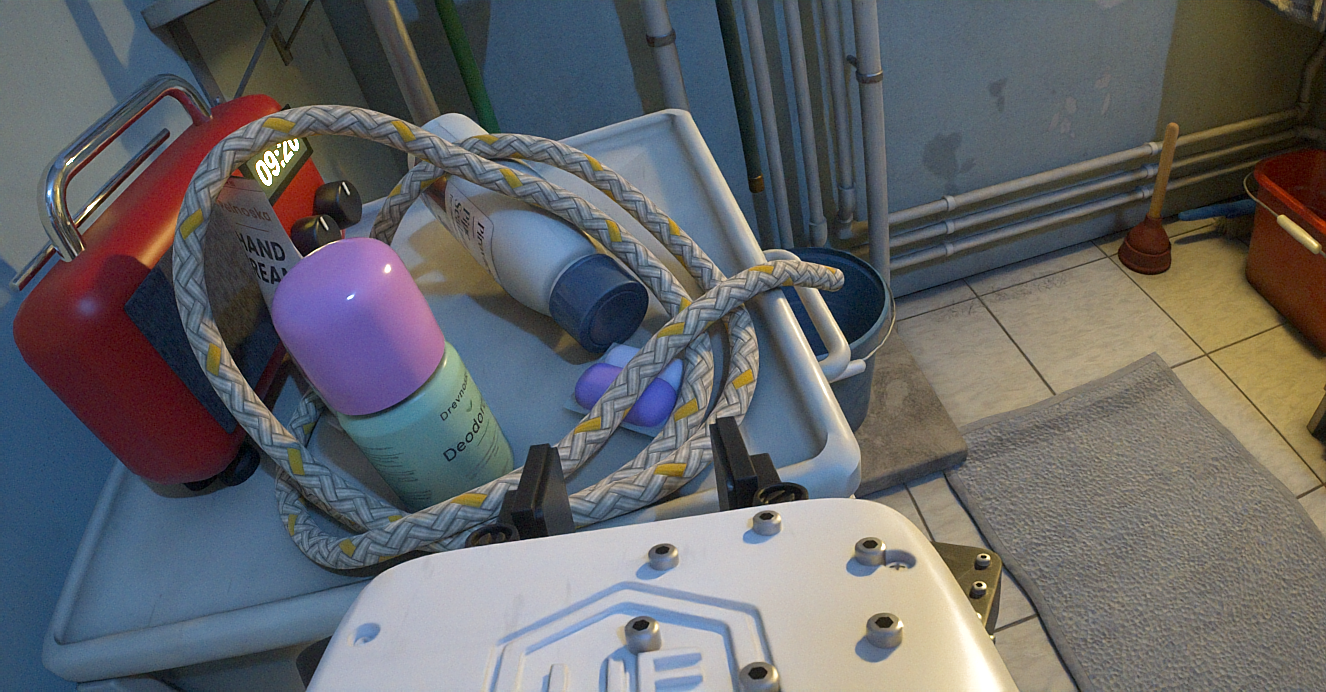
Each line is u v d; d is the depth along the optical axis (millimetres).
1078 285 1273
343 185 375
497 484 228
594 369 279
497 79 952
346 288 193
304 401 311
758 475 176
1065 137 1185
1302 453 904
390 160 977
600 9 917
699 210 376
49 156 335
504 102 975
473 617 102
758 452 253
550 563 113
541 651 94
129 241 243
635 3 920
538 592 106
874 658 84
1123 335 1161
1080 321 1208
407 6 861
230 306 290
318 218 349
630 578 106
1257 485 885
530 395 299
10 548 254
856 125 1102
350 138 840
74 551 293
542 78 964
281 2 499
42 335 217
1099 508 934
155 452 258
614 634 95
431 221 435
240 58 594
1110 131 1192
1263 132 1256
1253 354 1058
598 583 106
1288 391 987
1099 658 787
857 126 1104
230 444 281
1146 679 749
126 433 250
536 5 897
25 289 302
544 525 160
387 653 96
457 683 88
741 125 883
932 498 1026
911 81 1067
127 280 236
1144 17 1049
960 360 1207
